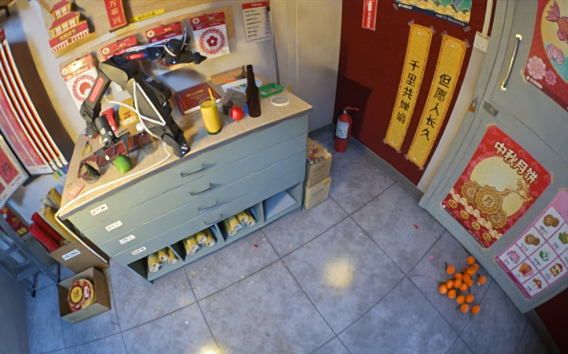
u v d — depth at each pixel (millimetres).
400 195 1664
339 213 1601
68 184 758
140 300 1184
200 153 856
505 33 529
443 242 1314
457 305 971
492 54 660
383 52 1367
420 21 990
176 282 1288
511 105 681
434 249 1291
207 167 935
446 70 1008
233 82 1227
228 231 1411
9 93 545
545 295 529
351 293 1181
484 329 782
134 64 592
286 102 1037
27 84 697
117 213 811
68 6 583
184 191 945
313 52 1637
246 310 1160
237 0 1113
